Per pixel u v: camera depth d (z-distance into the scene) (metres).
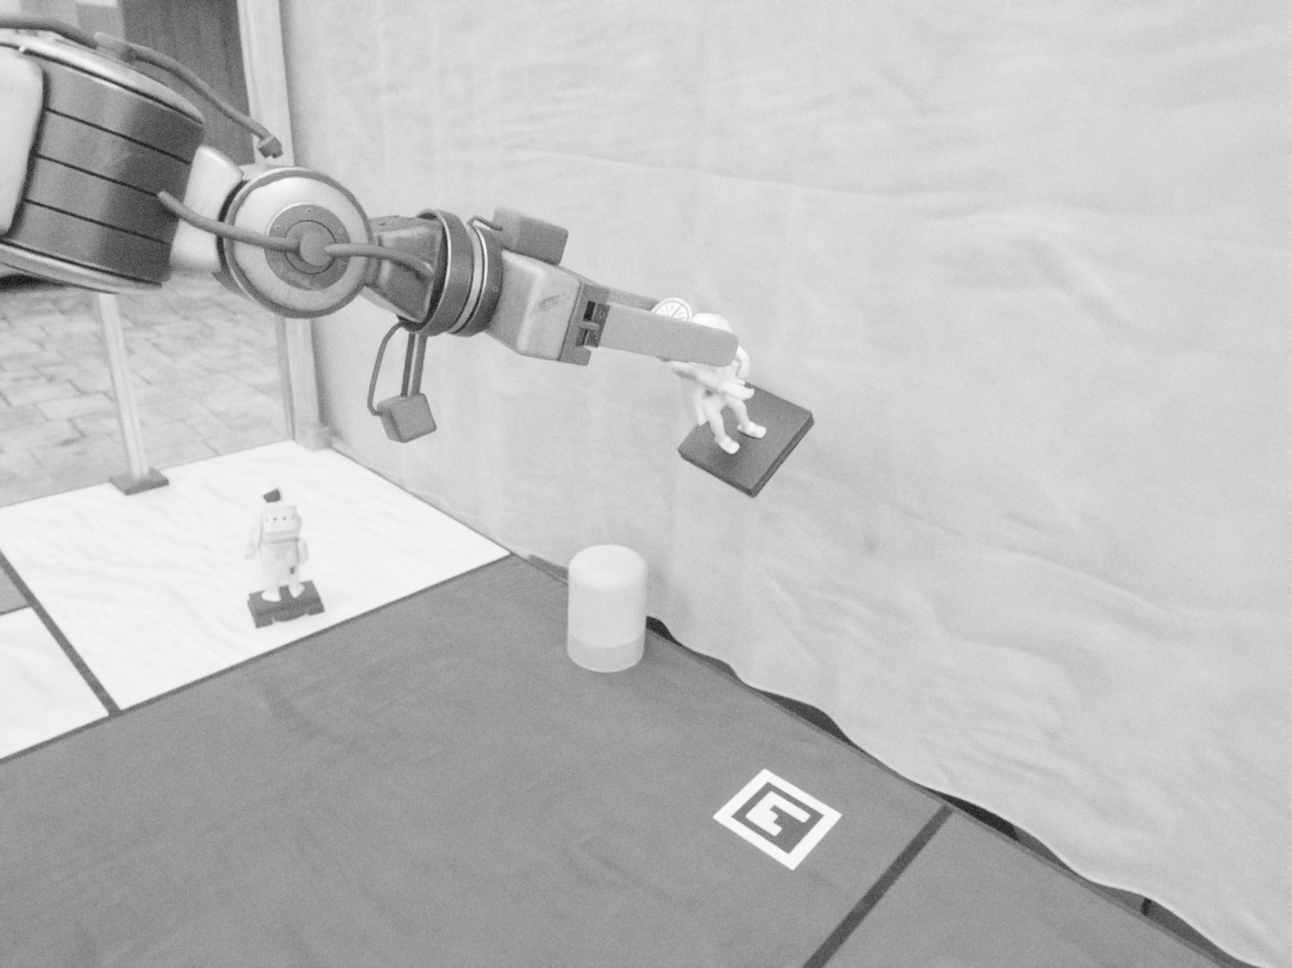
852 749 0.831
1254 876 0.623
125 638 0.923
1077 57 0.563
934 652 0.747
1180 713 0.630
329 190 0.409
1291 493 0.554
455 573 1.086
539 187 0.955
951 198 0.646
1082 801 0.696
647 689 0.896
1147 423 0.601
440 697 0.865
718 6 0.744
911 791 0.784
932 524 0.719
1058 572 0.671
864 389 0.751
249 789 0.739
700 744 0.825
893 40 0.652
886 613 0.776
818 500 0.808
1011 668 0.717
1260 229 0.527
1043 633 0.692
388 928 0.626
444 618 0.993
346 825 0.710
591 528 1.055
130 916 0.623
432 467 1.265
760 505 0.846
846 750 0.829
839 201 0.710
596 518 1.039
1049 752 0.715
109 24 5.618
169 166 0.366
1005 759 0.745
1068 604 0.673
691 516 0.914
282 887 0.653
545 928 0.634
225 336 4.864
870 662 0.803
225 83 7.234
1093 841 0.694
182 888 0.647
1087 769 0.689
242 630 0.948
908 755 0.793
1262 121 0.516
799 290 0.751
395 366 1.262
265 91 1.217
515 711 0.852
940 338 0.676
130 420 1.218
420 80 1.054
